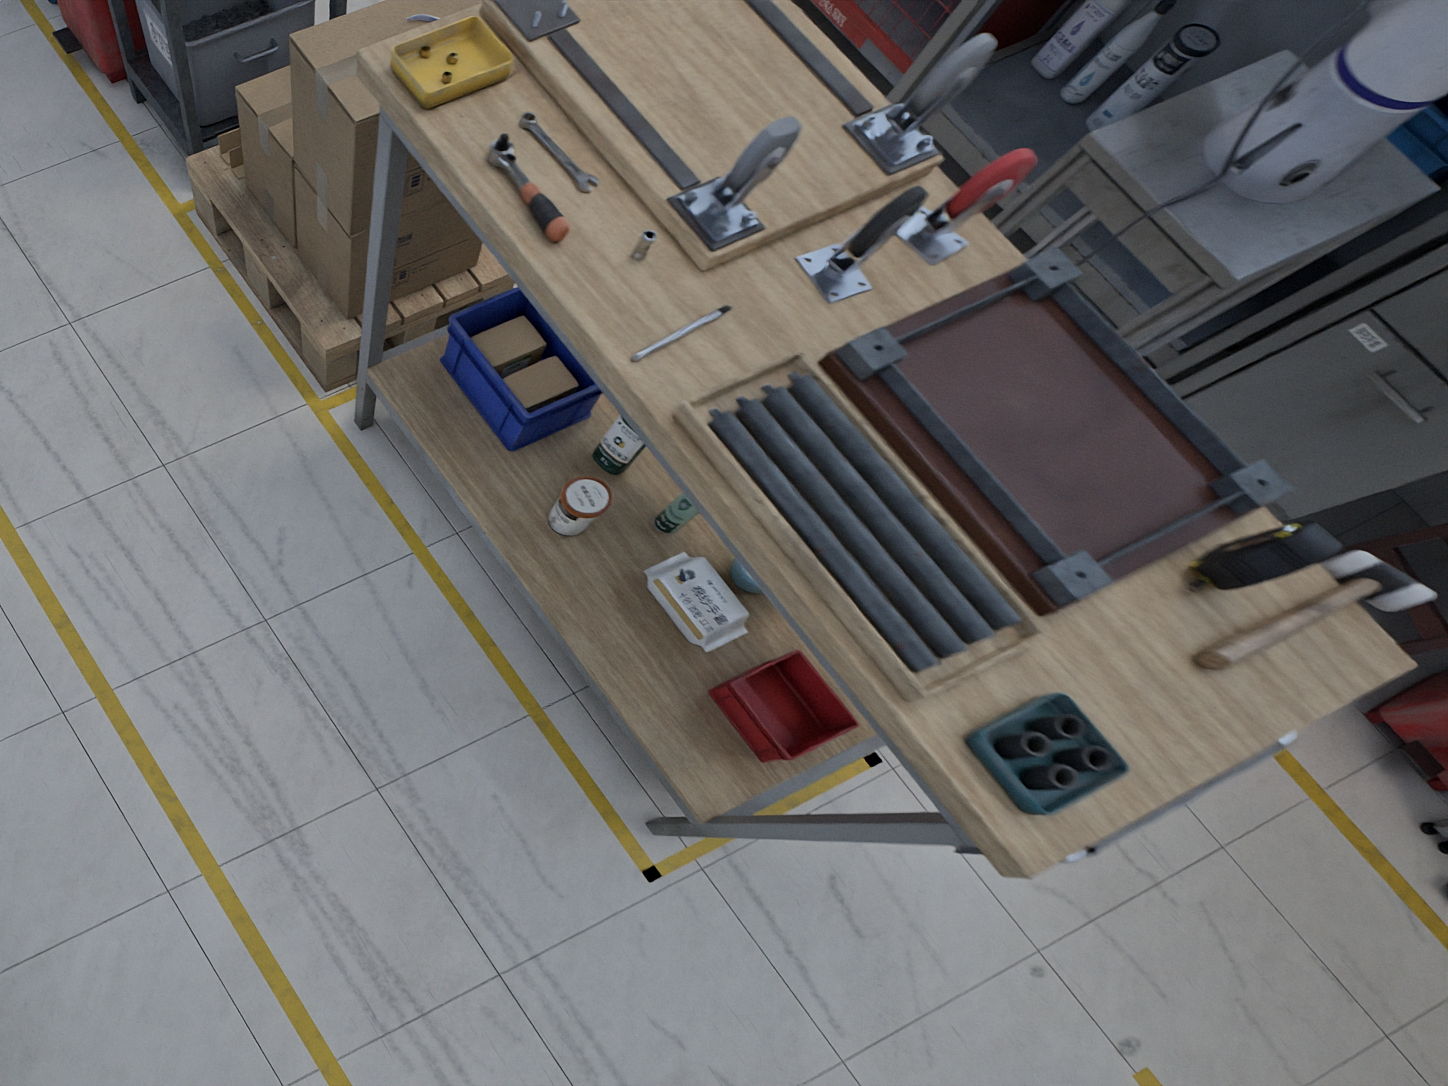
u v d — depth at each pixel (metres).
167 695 1.457
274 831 1.405
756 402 0.707
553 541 1.293
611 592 1.275
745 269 0.776
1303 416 1.258
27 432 1.568
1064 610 0.703
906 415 0.723
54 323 1.622
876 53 1.661
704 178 0.774
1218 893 1.400
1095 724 0.681
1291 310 1.229
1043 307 0.749
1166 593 0.707
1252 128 0.884
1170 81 1.393
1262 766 1.450
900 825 0.793
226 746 1.437
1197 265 0.916
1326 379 1.212
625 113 0.785
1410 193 0.919
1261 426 1.309
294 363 1.608
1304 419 1.259
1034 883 1.400
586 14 0.816
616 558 1.288
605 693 1.246
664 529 1.285
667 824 1.324
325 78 1.066
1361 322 1.149
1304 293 1.206
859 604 0.683
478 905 1.382
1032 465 0.713
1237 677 0.691
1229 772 0.723
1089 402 0.728
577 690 1.467
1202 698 0.687
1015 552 0.695
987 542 0.704
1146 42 1.526
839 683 0.754
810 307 0.767
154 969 1.353
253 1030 1.334
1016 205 1.035
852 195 0.772
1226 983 1.367
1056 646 0.696
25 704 1.450
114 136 1.723
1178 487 0.710
